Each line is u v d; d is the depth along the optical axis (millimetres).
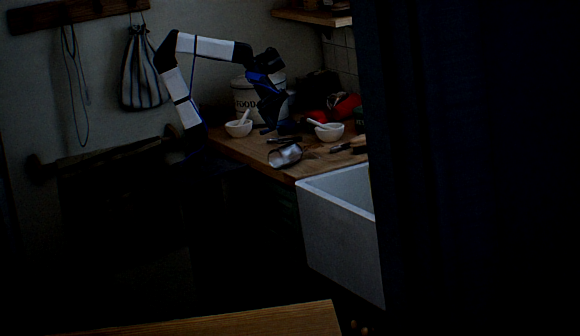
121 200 3984
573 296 1292
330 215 3156
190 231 3578
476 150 1171
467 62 1152
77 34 3934
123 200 3987
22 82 3852
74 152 3979
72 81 3945
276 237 3674
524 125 1222
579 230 1282
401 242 1213
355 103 4015
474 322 1205
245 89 4005
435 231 1180
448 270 1179
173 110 4153
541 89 1228
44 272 3969
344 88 4326
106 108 4021
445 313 1195
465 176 1173
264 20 4293
